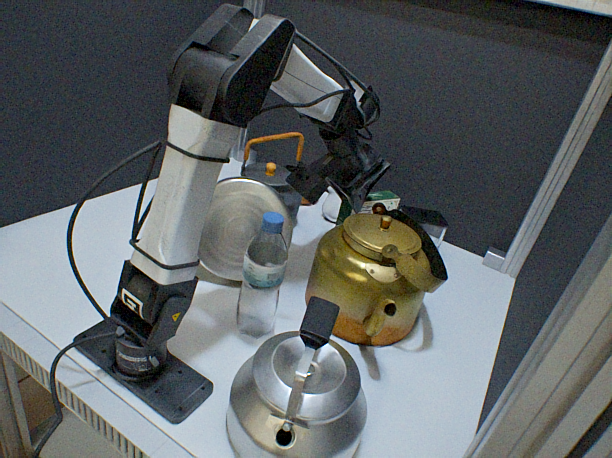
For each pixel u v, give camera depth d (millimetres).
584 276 234
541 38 819
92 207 889
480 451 280
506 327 756
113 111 878
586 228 480
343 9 994
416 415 583
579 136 816
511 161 922
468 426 583
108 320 509
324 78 581
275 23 436
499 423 265
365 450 522
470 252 1116
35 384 1376
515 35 840
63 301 642
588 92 778
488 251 979
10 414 902
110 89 852
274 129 1206
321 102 597
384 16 953
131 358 516
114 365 538
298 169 757
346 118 649
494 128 917
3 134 711
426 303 817
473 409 611
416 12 917
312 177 734
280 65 486
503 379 559
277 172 945
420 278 620
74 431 1033
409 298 650
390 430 554
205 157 455
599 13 735
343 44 1023
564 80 824
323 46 1050
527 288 721
